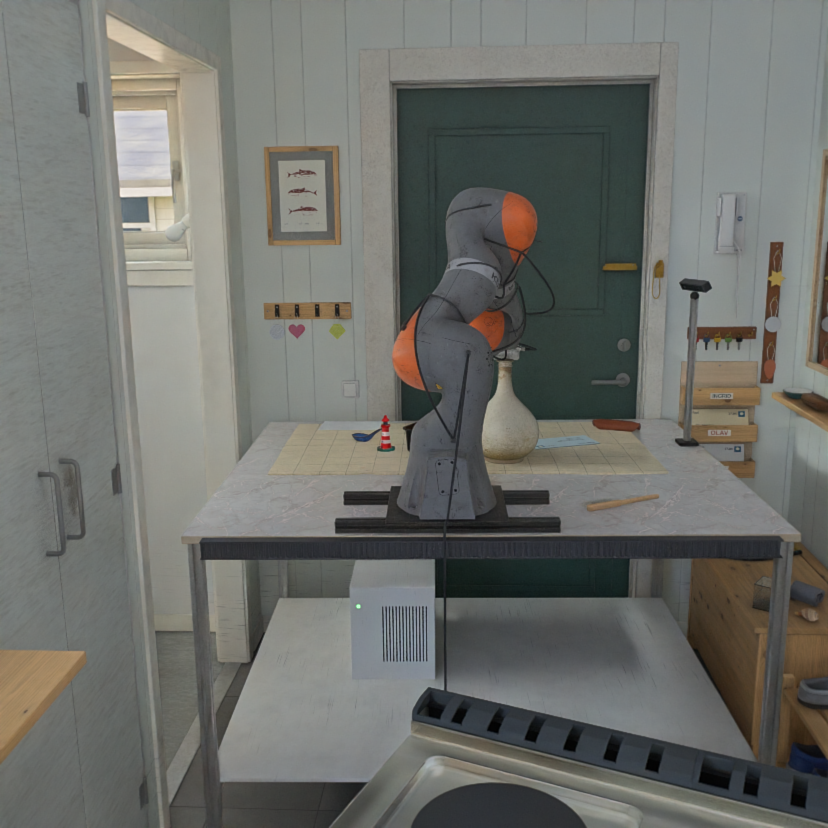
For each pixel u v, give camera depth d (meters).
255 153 3.244
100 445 2.043
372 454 2.816
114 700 2.125
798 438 3.309
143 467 3.527
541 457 2.766
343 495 2.342
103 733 2.061
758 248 3.214
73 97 1.901
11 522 1.645
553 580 3.598
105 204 2.070
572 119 3.218
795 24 3.049
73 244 1.902
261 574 3.596
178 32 2.550
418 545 2.099
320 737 2.499
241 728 2.547
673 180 3.181
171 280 3.350
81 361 1.942
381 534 2.135
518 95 3.211
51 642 1.804
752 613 2.690
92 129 1.998
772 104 3.108
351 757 2.405
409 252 3.352
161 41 2.438
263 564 3.586
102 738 2.056
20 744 1.679
